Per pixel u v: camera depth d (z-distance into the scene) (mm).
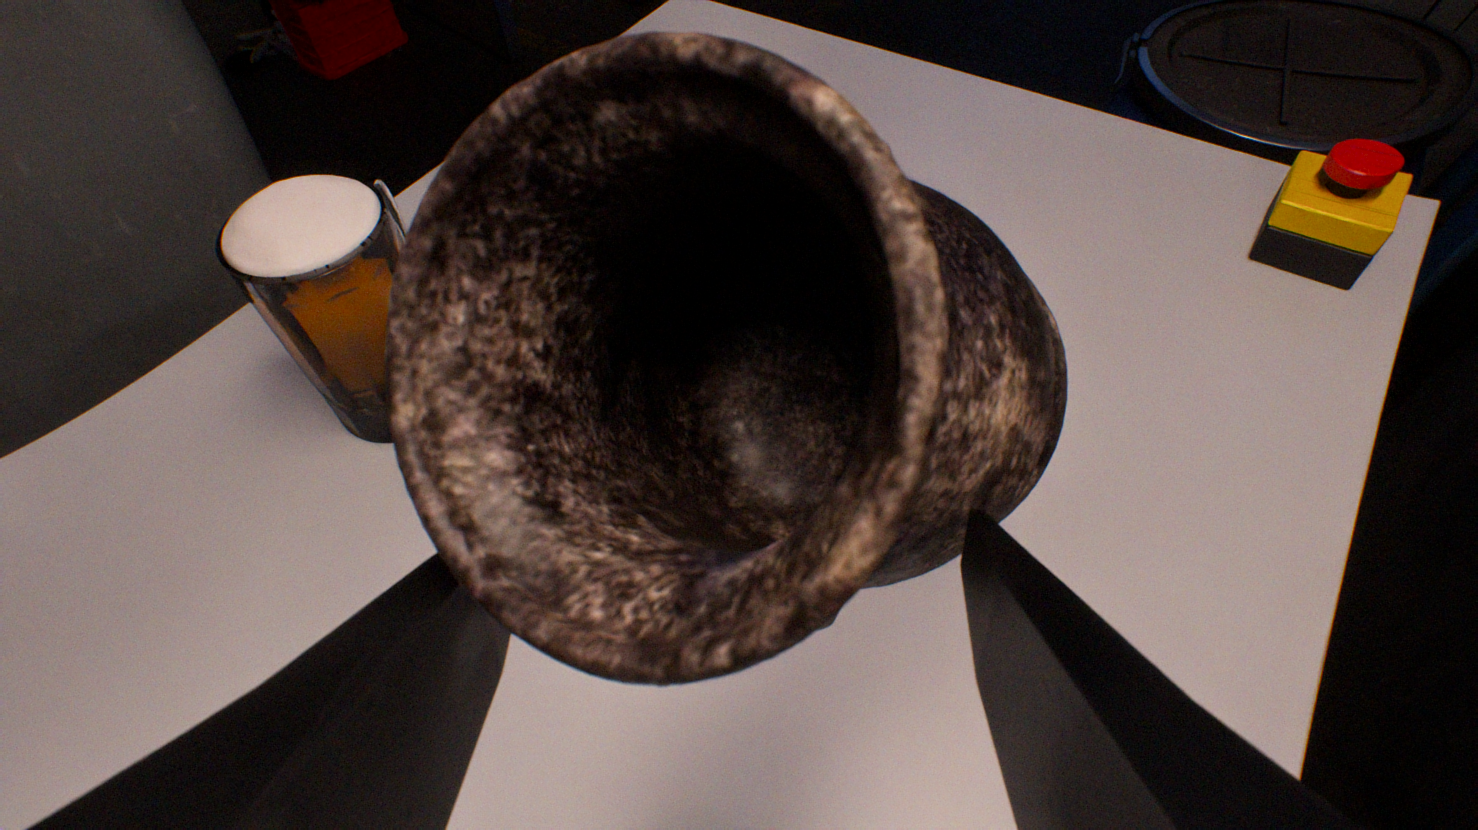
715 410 155
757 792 395
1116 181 670
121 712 430
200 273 714
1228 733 72
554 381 106
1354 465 498
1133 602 448
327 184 438
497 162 90
